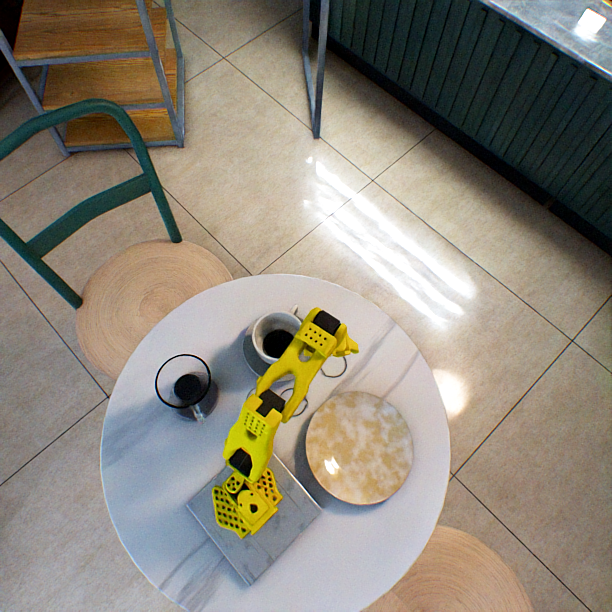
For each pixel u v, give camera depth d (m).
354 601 0.770
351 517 0.818
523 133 1.755
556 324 1.733
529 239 1.873
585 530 1.466
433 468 0.850
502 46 1.604
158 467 0.849
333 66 2.241
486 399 1.625
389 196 1.953
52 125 0.956
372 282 1.798
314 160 2.026
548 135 1.686
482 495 1.506
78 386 1.641
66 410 1.608
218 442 0.866
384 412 0.874
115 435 0.871
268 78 2.210
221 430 0.874
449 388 1.639
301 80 2.206
